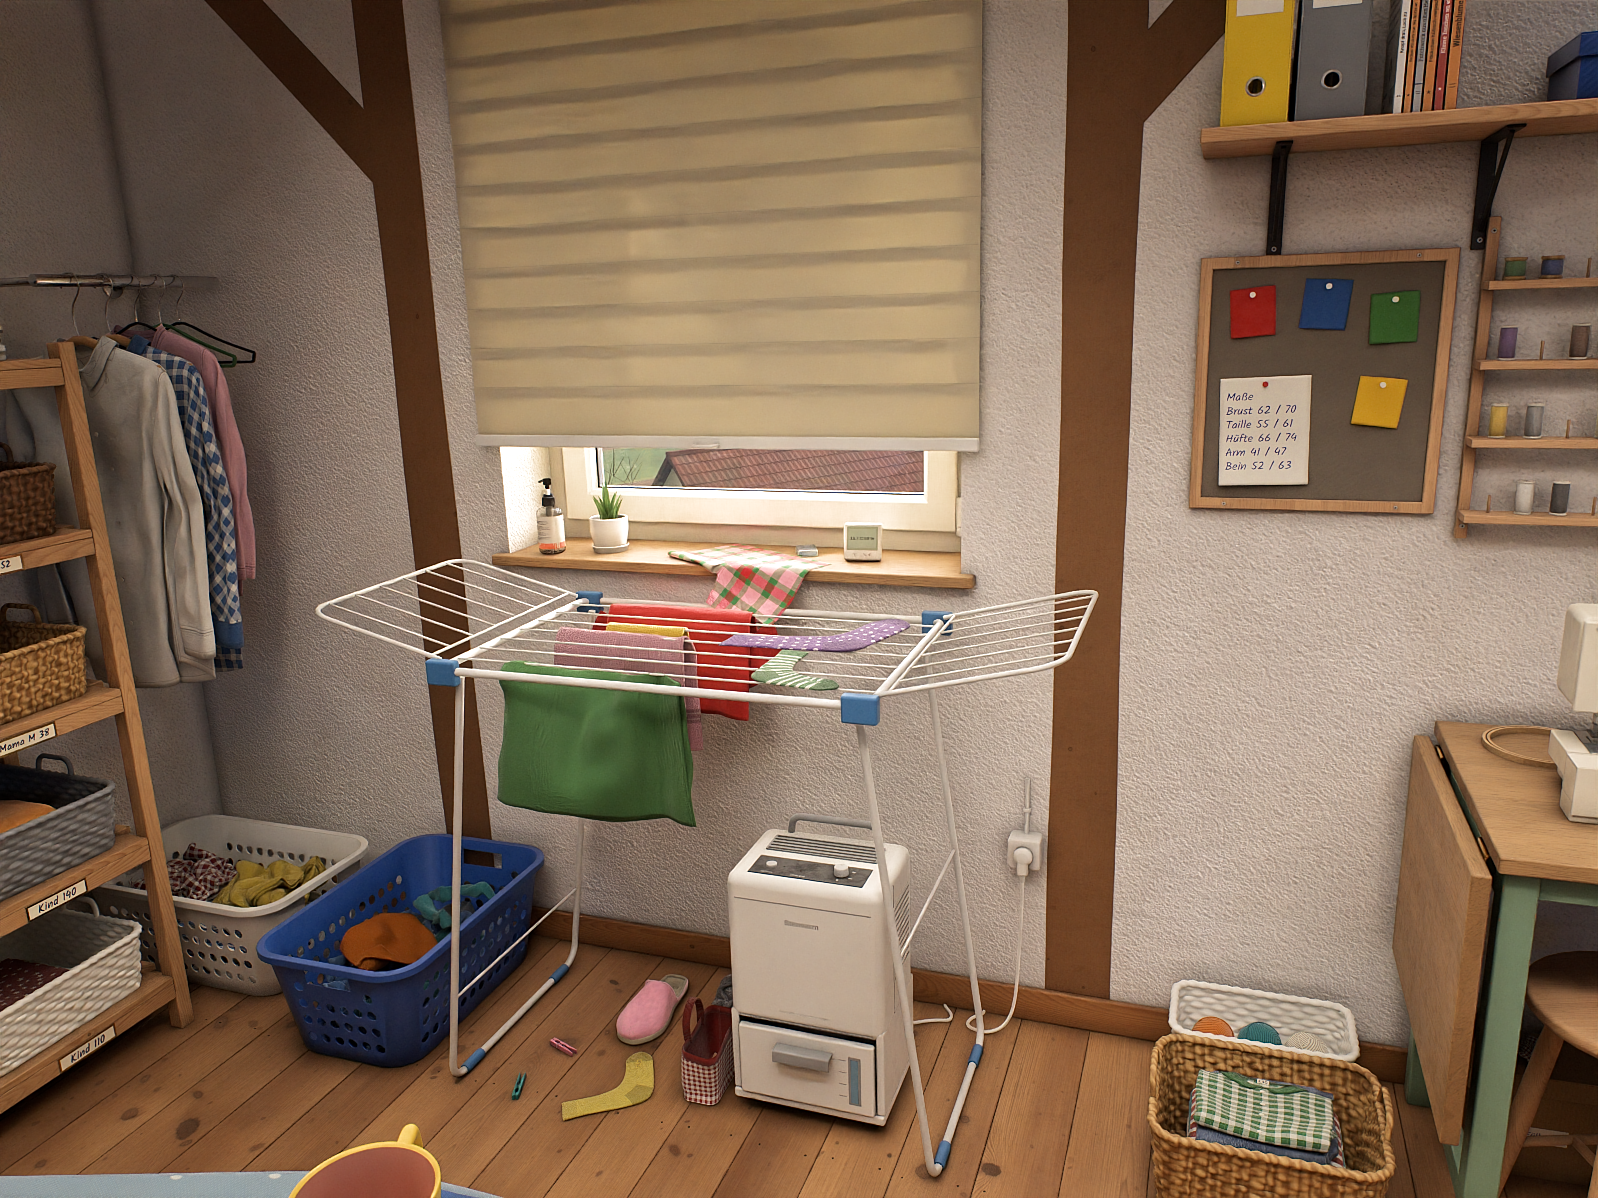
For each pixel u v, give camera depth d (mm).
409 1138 757
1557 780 1820
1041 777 2387
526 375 2544
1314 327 2006
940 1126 2201
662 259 2376
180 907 2667
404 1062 2426
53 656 2270
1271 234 2003
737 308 2346
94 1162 2180
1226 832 2285
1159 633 2237
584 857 2833
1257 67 1759
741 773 2627
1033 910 2465
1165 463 2158
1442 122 1686
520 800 2130
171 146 2742
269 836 3024
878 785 2518
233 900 2738
